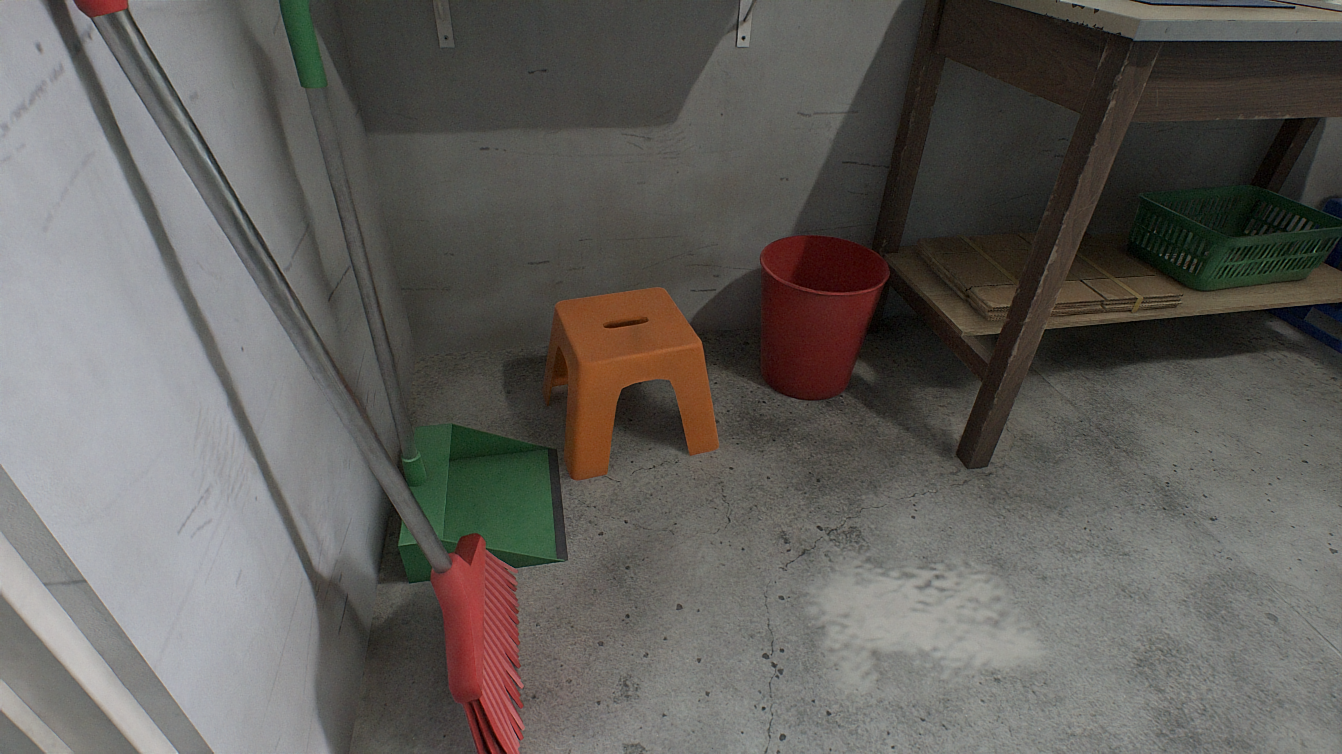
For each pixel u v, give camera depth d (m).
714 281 1.539
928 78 1.295
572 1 1.160
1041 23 1.001
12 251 0.365
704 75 1.276
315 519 0.781
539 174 1.318
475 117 1.235
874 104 1.377
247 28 0.717
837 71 1.323
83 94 0.437
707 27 1.228
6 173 0.366
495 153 1.279
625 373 1.144
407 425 1.004
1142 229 1.501
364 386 1.044
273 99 0.774
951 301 1.342
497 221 1.355
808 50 1.289
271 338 0.703
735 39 1.250
